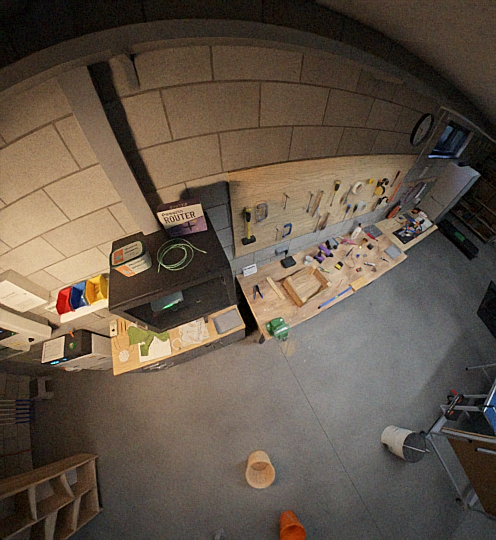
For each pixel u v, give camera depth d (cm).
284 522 82.8
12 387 121.2
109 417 147.5
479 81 41.2
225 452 137.9
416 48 43.2
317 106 68.9
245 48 41.6
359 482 108.8
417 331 210.6
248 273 170.8
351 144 96.2
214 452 137.4
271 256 171.5
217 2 27.4
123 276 69.0
